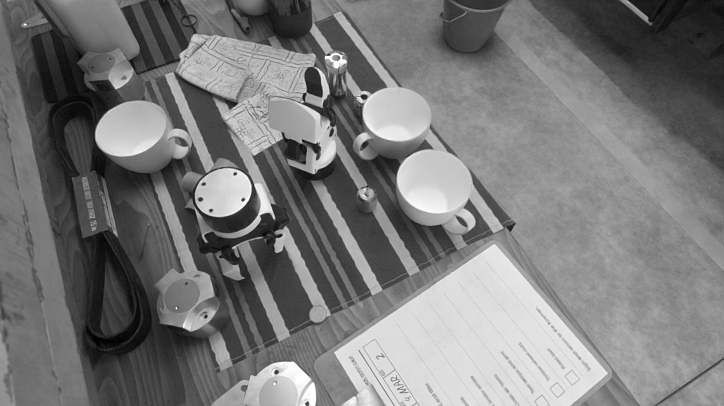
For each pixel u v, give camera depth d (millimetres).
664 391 1382
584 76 1996
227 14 871
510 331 580
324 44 829
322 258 631
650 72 2007
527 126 1865
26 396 143
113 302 602
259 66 800
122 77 728
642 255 1593
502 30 2135
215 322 558
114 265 627
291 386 486
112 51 720
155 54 815
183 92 775
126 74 728
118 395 548
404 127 729
